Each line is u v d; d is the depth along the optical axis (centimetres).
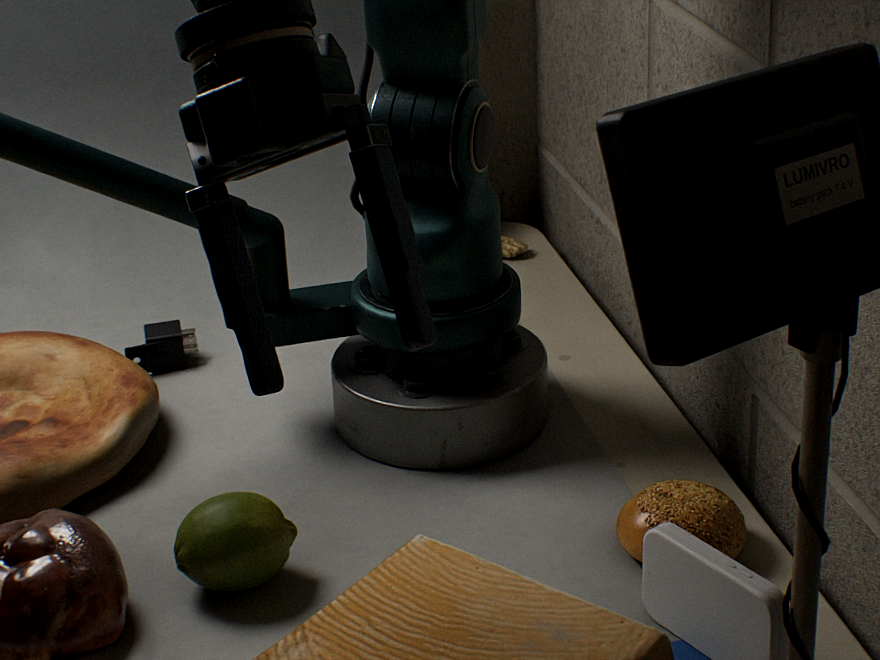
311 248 135.3
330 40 88.6
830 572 97.2
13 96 132.0
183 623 94.0
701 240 63.2
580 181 136.5
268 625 93.5
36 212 133.0
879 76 68.4
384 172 79.2
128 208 134.4
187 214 105.0
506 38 143.4
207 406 117.2
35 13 129.9
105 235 133.6
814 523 68.8
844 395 92.0
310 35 81.3
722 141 63.7
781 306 65.4
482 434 107.6
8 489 102.0
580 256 139.4
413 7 100.0
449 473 107.8
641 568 97.3
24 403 114.3
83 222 133.5
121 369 114.0
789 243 62.9
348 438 110.9
